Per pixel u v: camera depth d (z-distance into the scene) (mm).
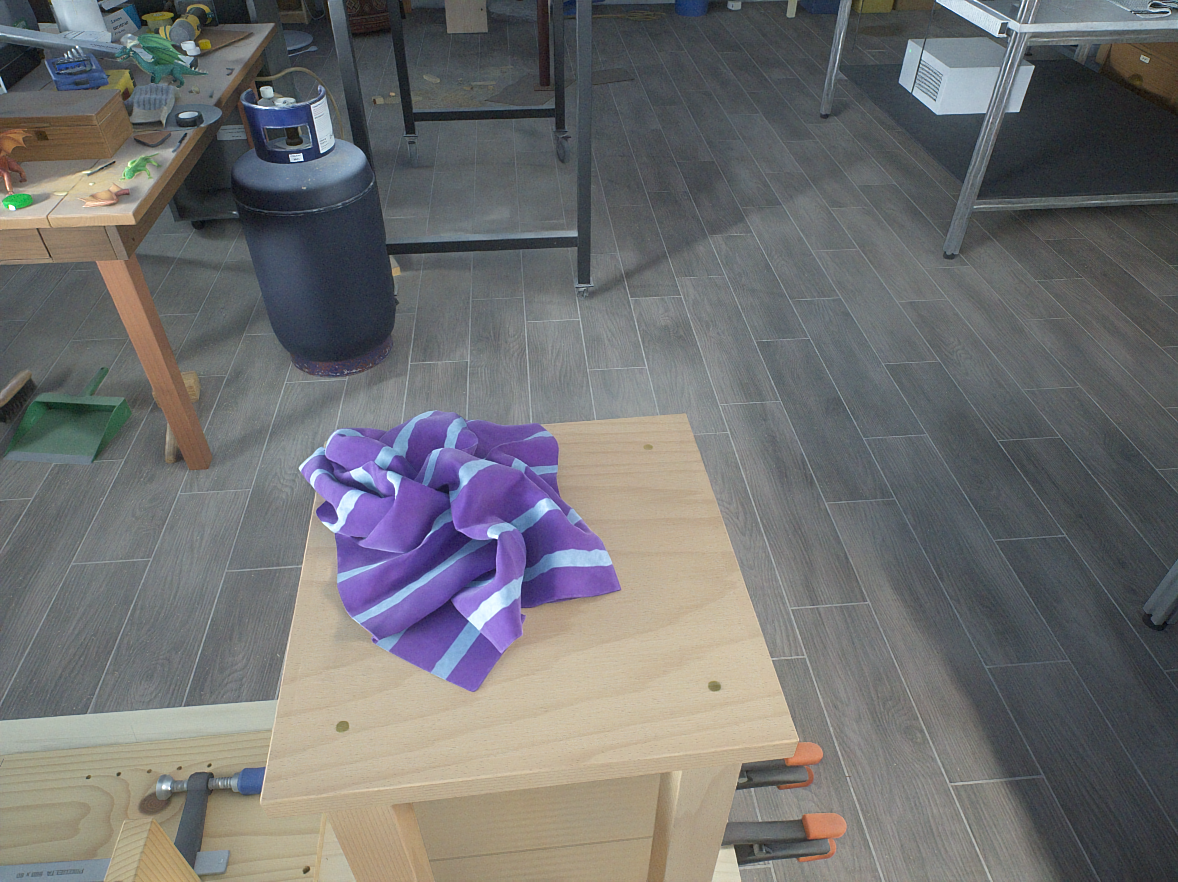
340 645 513
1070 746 1490
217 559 1828
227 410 2234
